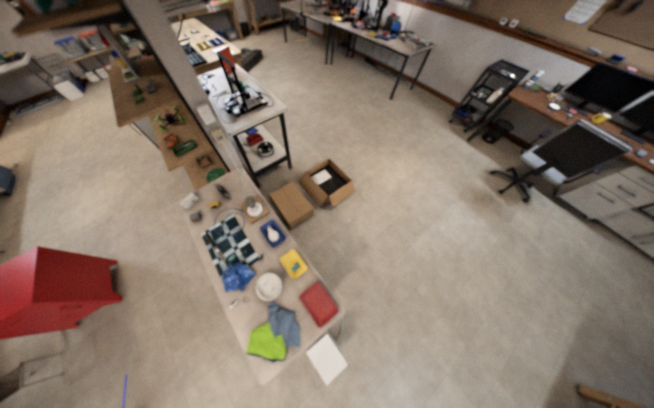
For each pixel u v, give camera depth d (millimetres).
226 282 850
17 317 978
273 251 986
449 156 2387
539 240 1794
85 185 2191
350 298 1565
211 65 1998
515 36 1985
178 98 942
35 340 1366
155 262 1713
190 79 863
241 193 1169
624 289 1533
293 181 2181
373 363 1332
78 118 2940
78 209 2012
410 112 2863
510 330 1409
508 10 1990
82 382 1244
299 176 2217
